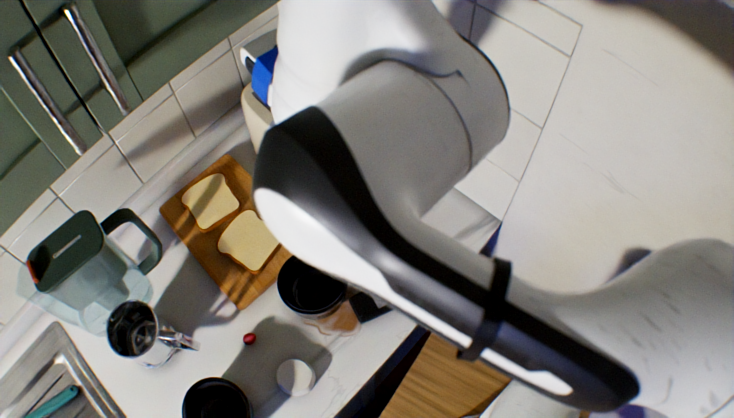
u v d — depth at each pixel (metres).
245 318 0.895
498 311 0.222
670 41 0.451
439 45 0.283
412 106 0.272
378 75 0.287
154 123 0.914
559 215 0.830
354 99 0.273
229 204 0.978
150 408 0.807
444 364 0.926
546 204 0.837
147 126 0.903
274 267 0.923
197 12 0.479
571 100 0.633
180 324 0.890
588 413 0.854
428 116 0.273
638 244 0.718
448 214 0.988
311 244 0.263
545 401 0.525
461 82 0.287
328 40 0.292
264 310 0.902
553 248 0.912
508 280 0.230
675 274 0.217
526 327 0.219
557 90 0.633
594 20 0.513
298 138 0.253
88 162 0.825
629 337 0.208
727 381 0.192
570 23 0.538
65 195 0.818
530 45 0.611
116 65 0.431
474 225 0.974
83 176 0.833
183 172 1.048
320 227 0.253
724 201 0.525
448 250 0.240
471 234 0.964
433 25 0.282
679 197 0.588
